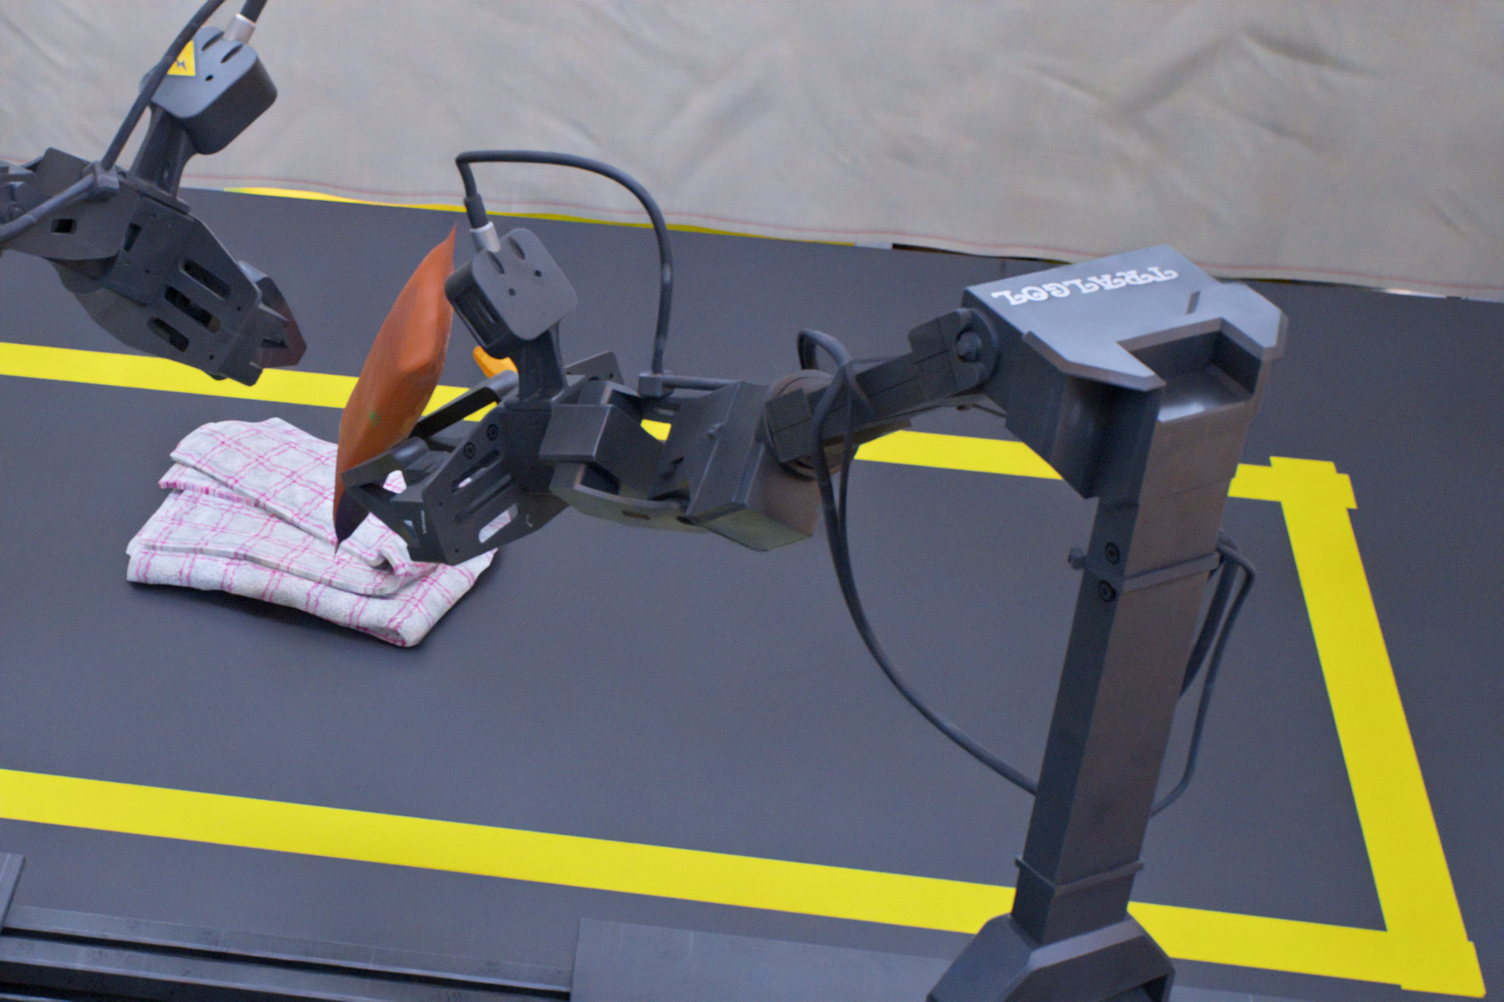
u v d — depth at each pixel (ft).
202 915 4.935
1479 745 5.405
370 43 6.899
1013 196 6.873
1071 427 3.347
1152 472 3.344
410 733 5.365
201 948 4.675
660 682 5.512
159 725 5.369
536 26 6.829
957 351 3.449
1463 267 6.799
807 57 6.759
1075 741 3.578
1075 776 3.593
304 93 7.017
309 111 7.040
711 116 6.896
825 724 5.415
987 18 6.657
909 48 6.732
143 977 4.618
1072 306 3.420
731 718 5.424
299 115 7.050
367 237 6.967
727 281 6.825
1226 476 3.403
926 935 4.933
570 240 6.977
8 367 6.426
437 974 4.634
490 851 5.090
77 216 4.199
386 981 4.648
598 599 5.735
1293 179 6.758
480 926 4.927
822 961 4.646
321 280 6.786
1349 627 5.709
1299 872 5.091
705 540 5.917
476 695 5.466
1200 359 3.392
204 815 5.155
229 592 5.728
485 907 4.968
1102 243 6.896
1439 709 5.495
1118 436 3.352
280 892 4.989
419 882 5.018
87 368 6.429
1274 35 6.566
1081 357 3.298
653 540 5.913
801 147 6.879
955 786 5.270
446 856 5.076
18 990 4.694
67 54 7.039
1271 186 6.766
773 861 5.084
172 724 5.372
